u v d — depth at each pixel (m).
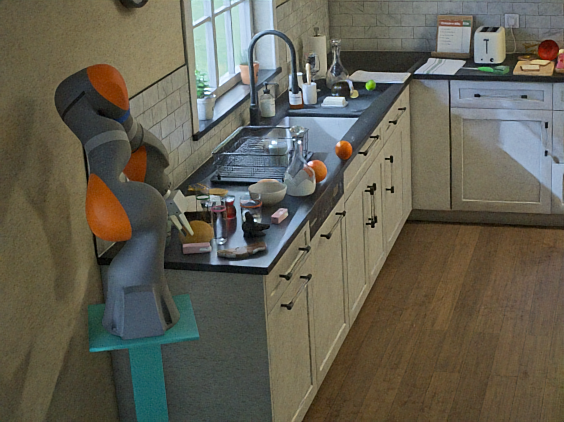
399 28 7.082
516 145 6.514
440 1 6.954
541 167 6.509
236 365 4.080
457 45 6.896
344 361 5.219
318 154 5.112
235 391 4.118
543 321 5.479
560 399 4.750
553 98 6.356
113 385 4.253
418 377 5.028
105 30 4.061
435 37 7.039
